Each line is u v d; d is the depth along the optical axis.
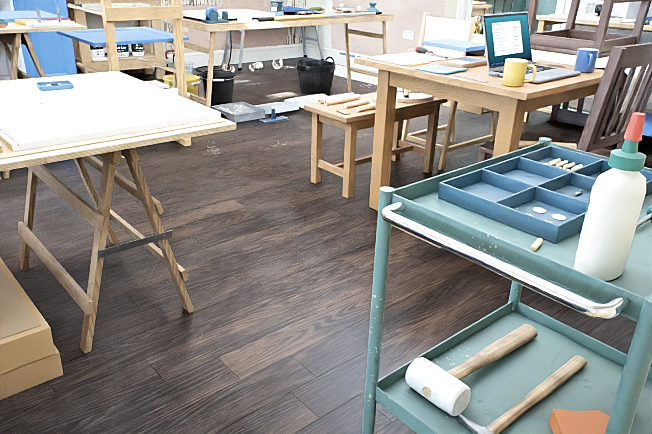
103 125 1.644
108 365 1.797
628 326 2.077
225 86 4.704
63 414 1.608
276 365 1.817
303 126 4.349
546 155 1.060
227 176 3.332
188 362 1.819
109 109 1.806
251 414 1.623
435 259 2.487
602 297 0.622
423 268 2.412
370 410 0.986
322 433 1.567
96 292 1.800
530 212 0.833
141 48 5.567
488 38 2.355
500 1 9.603
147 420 1.593
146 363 1.810
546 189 0.857
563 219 0.810
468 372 1.008
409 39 5.995
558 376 1.023
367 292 2.226
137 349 1.871
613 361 1.094
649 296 0.585
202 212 2.862
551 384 1.004
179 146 3.813
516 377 1.042
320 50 6.964
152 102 1.908
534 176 0.972
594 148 2.191
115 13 3.250
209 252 2.484
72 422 1.582
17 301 1.780
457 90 2.400
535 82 2.224
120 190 3.090
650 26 3.796
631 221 0.639
